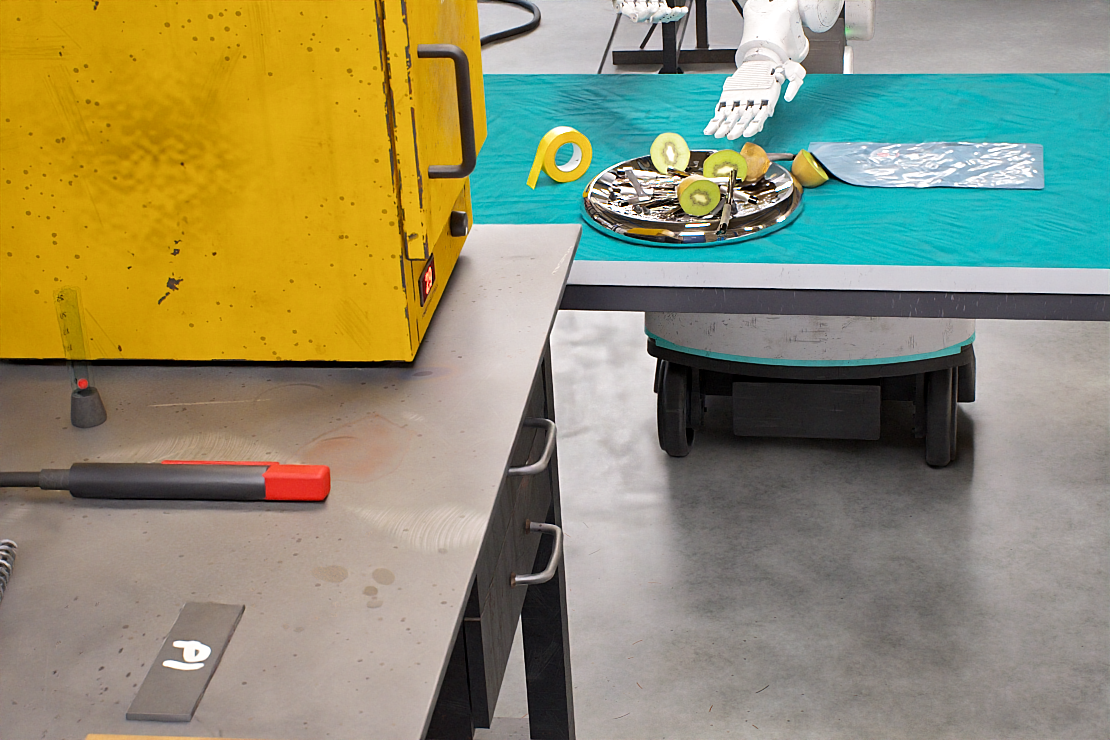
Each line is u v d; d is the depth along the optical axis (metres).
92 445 1.909
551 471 2.388
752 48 2.804
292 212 1.942
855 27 3.359
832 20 2.885
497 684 2.036
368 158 1.907
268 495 1.780
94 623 1.629
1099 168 2.749
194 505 1.794
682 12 2.780
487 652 1.981
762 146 2.904
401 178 1.913
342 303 1.978
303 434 1.904
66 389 2.022
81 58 1.900
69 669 1.571
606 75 3.241
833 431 3.493
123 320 2.018
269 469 1.785
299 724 1.488
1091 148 2.819
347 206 1.931
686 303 2.577
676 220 2.625
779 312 2.560
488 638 1.988
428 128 1.943
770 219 2.597
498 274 2.221
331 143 1.905
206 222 1.958
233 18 1.863
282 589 1.658
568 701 2.546
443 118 2.014
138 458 1.880
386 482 1.811
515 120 3.069
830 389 3.458
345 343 1.997
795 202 2.641
